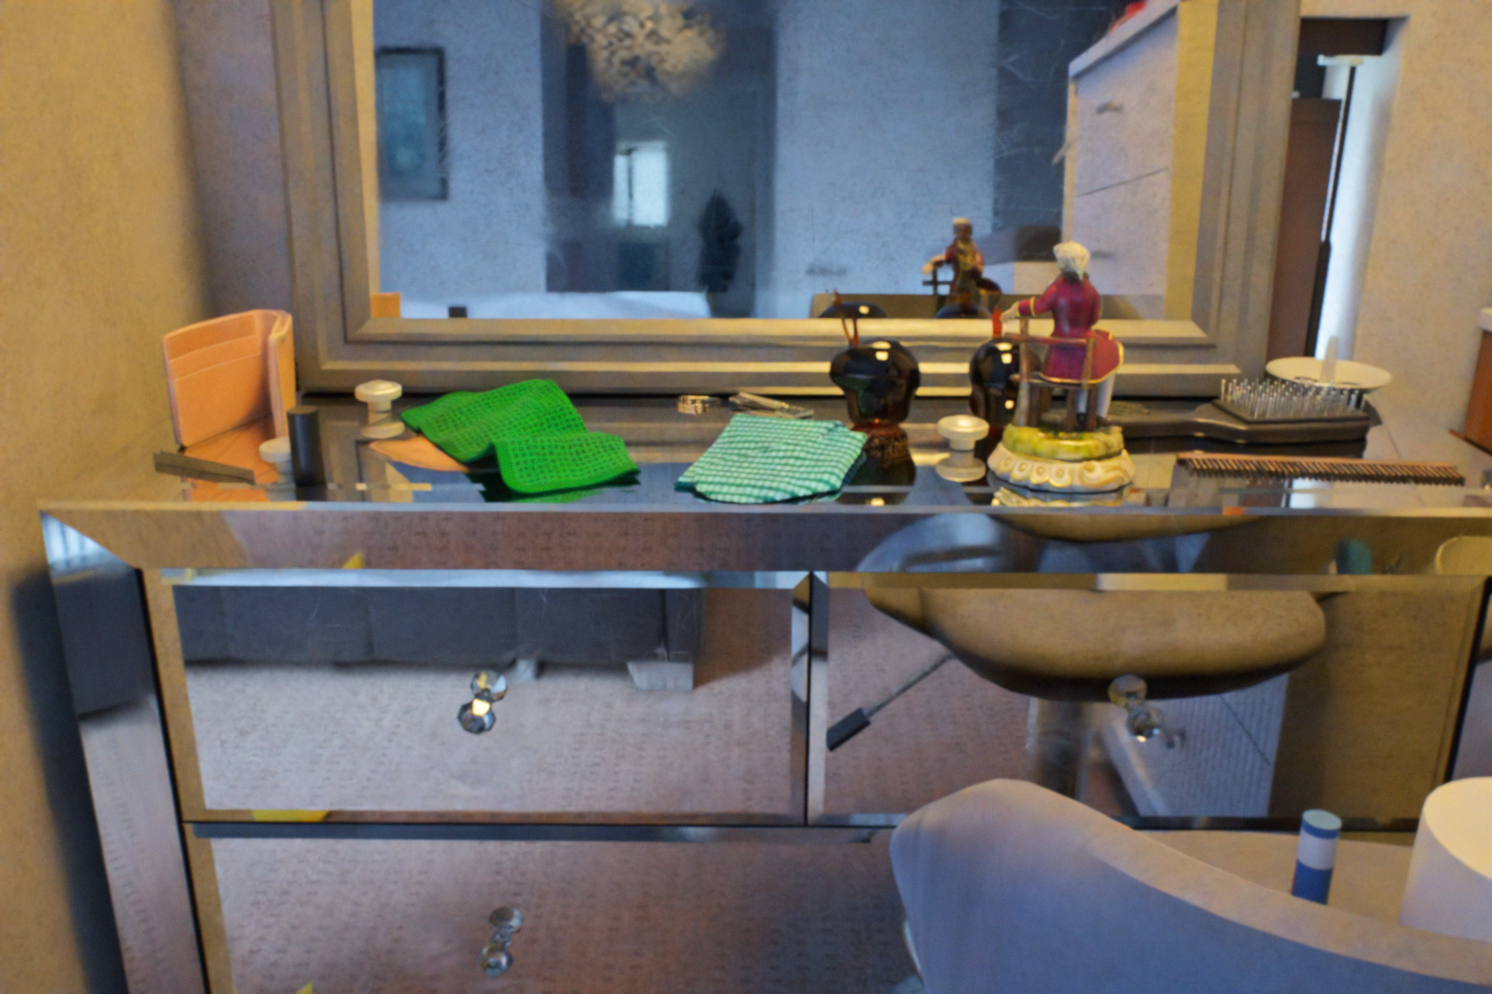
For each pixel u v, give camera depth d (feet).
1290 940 1.169
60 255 3.097
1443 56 3.714
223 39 3.731
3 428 2.865
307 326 3.558
